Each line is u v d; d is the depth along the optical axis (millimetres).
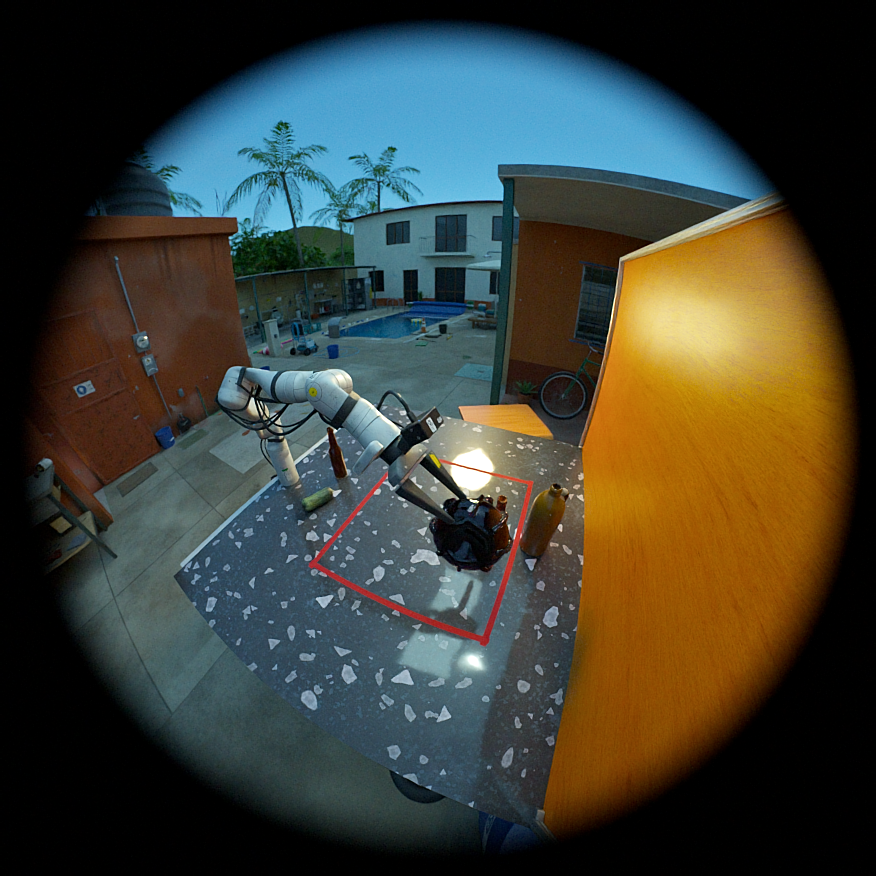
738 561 174
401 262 13303
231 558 734
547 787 269
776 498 146
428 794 527
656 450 473
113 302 1636
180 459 2474
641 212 1476
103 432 1815
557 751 320
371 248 13343
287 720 770
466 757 338
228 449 2686
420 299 13882
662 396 478
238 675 895
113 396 1861
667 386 456
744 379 214
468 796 270
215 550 747
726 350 252
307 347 5953
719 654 147
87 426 1631
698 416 324
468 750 351
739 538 183
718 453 258
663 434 451
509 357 3658
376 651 559
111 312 1650
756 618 126
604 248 2373
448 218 11171
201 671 846
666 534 351
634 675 263
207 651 949
